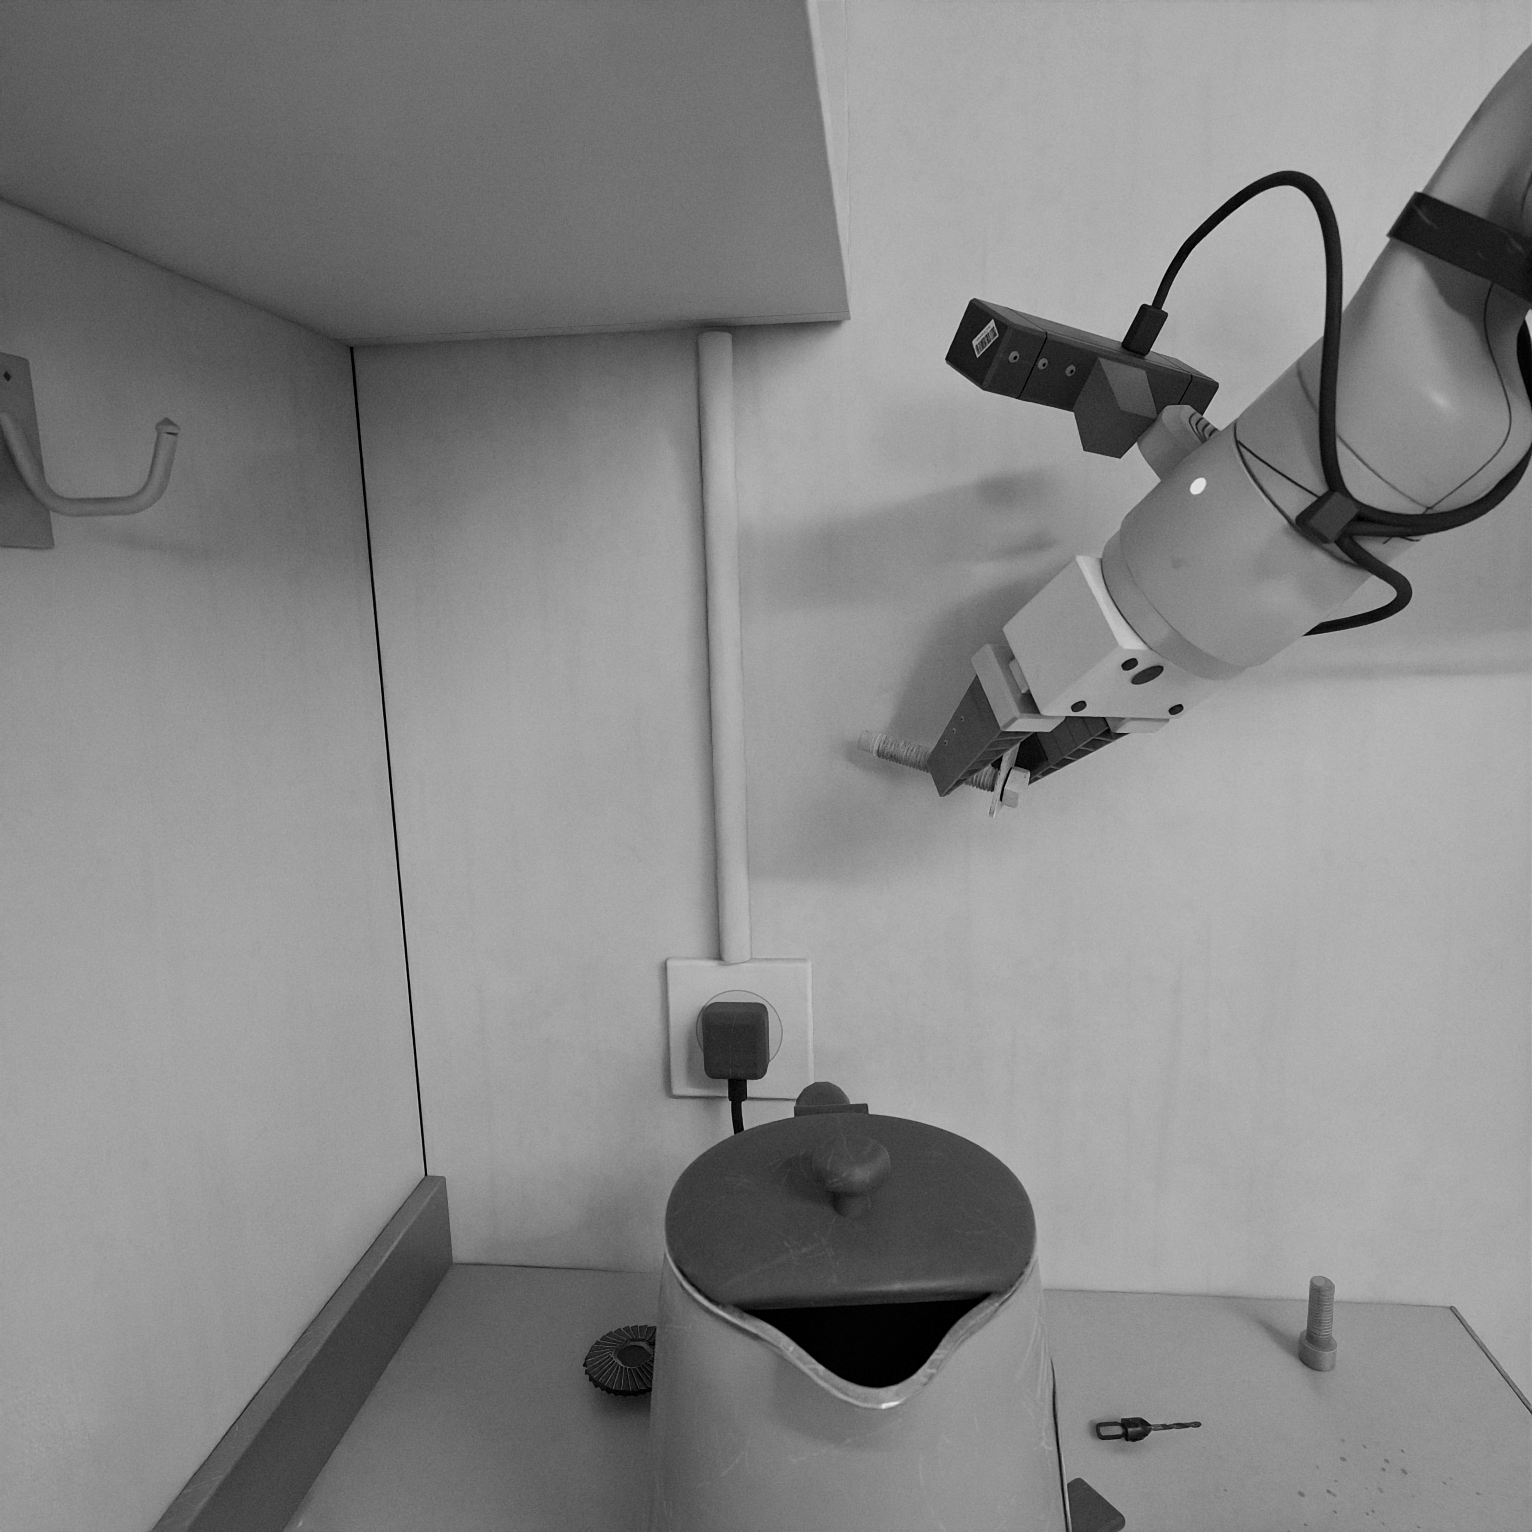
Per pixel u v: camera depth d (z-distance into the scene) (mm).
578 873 620
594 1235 661
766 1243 318
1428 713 556
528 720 608
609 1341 576
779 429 565
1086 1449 515
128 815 408
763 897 611
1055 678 406
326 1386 518
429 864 629
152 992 420
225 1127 466
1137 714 438
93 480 392
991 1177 351
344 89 281
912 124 533
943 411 555
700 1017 618
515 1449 524
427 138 313
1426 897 572
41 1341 364
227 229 386
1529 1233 598
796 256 437
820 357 557
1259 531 344
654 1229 655
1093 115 524
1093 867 588
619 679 598
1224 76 515
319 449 548
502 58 267
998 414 553
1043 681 411
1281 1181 608
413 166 333
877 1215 328
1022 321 407
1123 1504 484
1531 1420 525
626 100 292
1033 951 600
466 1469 513
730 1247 318
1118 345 446
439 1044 649
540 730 608
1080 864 589
